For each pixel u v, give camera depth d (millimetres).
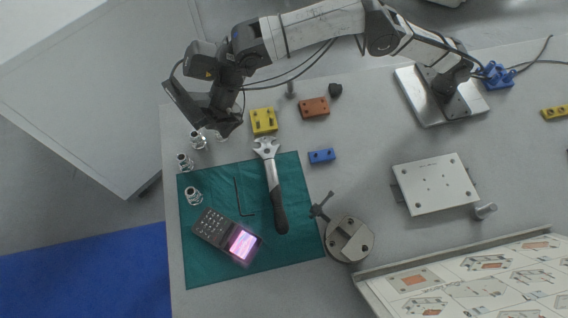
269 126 814
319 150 788
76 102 941
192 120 600
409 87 872
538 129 839
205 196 743
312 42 594
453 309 515
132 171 1337
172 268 675
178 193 745
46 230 1494
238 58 582
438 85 833
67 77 873
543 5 2210
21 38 768
